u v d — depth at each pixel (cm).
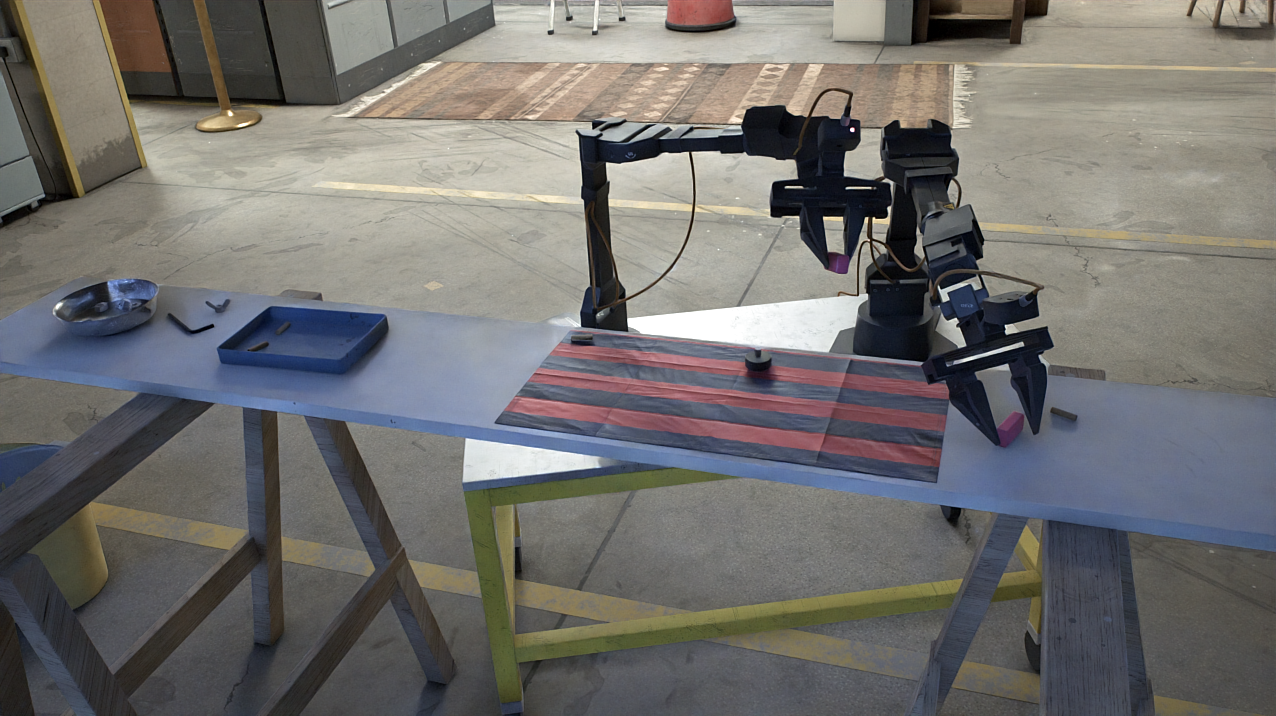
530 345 151.7
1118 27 604.8
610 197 412.8
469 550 229.1
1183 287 317.7
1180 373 275.2
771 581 214.8
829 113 491.4
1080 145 433.6
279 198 434.2
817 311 199.4
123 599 221.7
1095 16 631.9
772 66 572.2
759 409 133.0
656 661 197.5
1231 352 283.0
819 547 223.2
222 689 197.7
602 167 162.2
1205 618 198.9
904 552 220.2
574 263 359.4
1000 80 523.9
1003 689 186.7
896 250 171.0
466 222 398.5
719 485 244.4
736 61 587.8
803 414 131.4
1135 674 146.9
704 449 125.9
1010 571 213.3
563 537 231.1
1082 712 91.3
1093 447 121.9
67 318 164.8
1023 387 125.5
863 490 119.7
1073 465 119.1
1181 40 571.2
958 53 574.7
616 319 174.3
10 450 220.5
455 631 207.6
